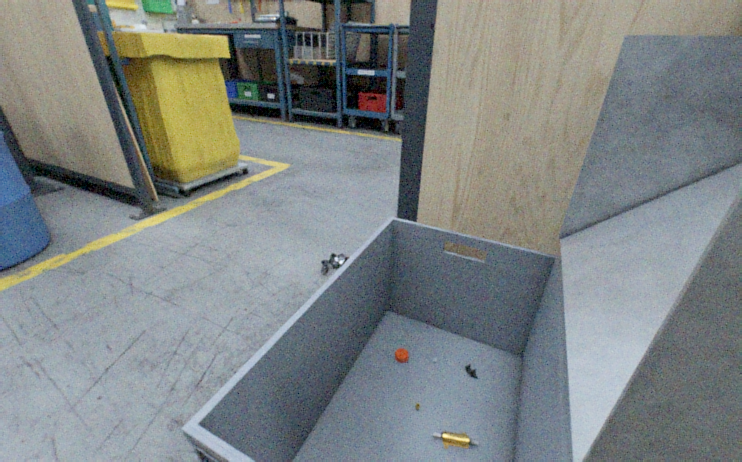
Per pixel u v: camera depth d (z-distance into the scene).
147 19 5.807
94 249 1.244
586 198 0.559
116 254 1.219
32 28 1.309
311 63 3.097
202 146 1.724
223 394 0.403
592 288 0.435
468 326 0.872
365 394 0.737
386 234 0.815
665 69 0.452
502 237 0.818
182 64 1.560
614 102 0.490
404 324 0.929
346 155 2.435
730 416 0.182
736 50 0.416
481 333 0.863
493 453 0.635
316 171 2.101
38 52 1.359
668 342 0.180
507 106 0.694
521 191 0.753
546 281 0.727
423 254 0.840
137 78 1.507
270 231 1.401
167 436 0.658
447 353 0.844
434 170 0.823
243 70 4.366
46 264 1.152
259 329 0.914
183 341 0.870
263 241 1.328
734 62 0.421
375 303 0.857
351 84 3.789
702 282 0.162
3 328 0.893
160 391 0.743
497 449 0.642
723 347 0.169
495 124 0.718
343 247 1.304
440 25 0.686
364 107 3.204
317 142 2.750
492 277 0.781
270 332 0.905
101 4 1.327
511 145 0.722
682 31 0.539
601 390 0.309
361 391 0.743
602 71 0.603
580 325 0.394
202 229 1.401
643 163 0.505
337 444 0.642
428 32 0.700
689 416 0.192
